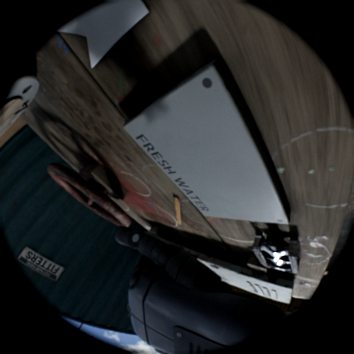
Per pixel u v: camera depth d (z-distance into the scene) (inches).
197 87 4.48
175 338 3.16
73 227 96.44
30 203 79.46
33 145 81.38
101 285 106.59
